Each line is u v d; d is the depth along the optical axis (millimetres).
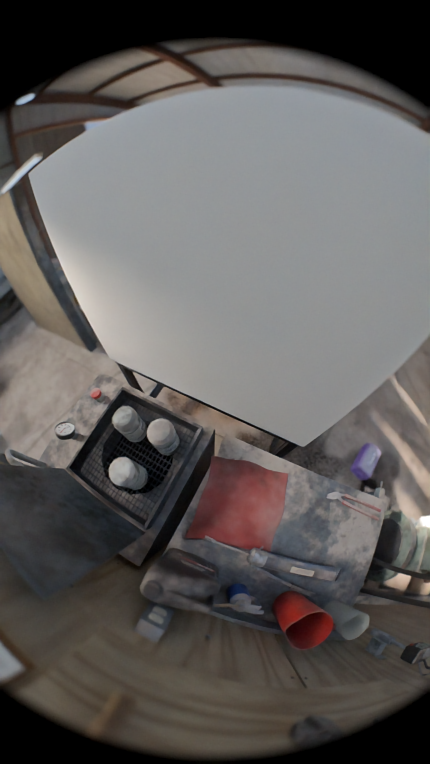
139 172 224
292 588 486
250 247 306
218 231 301
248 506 658
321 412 595
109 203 299
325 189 166
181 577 369
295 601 408
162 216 306
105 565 451
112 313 682
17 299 2909
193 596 357
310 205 199
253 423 885
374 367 371
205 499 669
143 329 682
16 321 2684
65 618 166
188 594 353
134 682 91
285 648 293
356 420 1801
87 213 332
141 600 369
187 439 752
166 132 143
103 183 251
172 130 139
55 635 113
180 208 281
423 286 189
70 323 1796
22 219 706
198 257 367
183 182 232
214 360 646
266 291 370
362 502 630
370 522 598
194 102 86
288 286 338
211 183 223
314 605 361
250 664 213
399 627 319
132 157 193
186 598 324
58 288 1394
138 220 327
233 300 426
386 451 1628
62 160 181
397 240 167
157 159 196
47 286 1366
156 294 511
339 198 168
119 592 356
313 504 655
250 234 284
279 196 207
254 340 498
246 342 517
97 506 513
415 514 1270
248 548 584
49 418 1748
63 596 220
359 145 82
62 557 244
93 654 115
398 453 1609
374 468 1552
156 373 934
